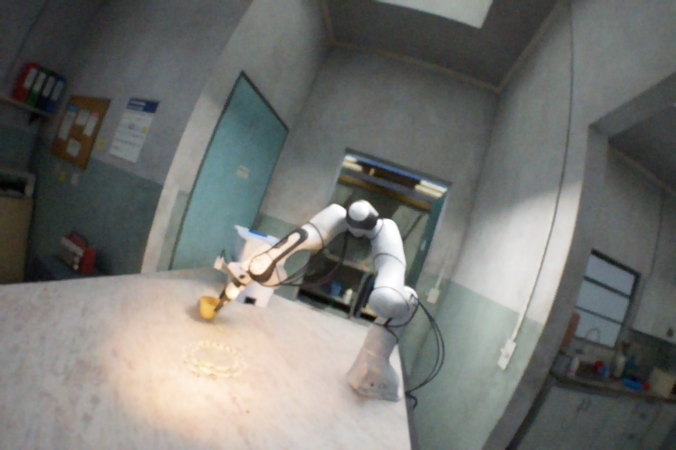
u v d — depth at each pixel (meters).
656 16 0.373
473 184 2.306
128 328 0.698
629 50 0.549
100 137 1.336
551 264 0.920
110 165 1.308
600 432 1.533
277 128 2.218
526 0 1.202
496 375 1.011
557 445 1.598
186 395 0.559
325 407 0.737
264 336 1.076
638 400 1.483
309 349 1.108
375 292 0.890
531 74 1.537
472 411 1.053
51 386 0.338
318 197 2.471
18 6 0.769
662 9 0.335
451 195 2.328
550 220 0.999
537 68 1.439
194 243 1.664
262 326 1.166
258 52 1.530
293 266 2.476
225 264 1.043
